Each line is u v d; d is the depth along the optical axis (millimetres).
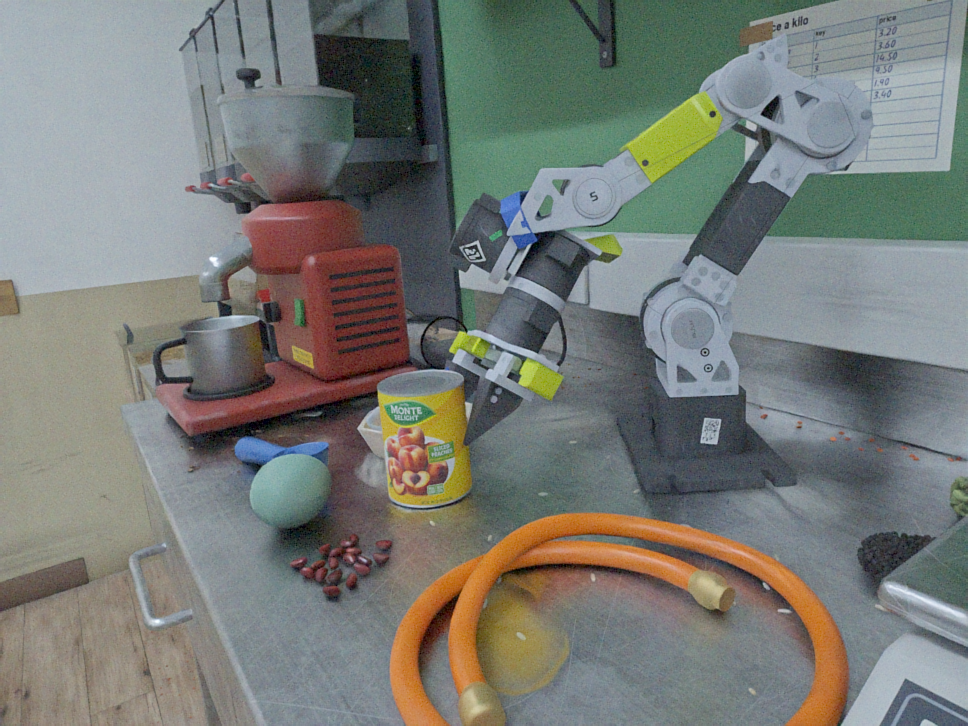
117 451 2157
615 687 362
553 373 557
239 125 812
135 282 2114
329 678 383
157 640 1849
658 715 341
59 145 1953
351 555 499
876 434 667
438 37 1229
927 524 502
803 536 497
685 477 583
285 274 895
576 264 616
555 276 608
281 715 358
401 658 372
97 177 2017
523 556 472
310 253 840
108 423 2131
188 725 1538
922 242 597
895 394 644
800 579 418
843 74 651
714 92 560
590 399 840
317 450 663
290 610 449
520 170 1107
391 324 901
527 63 1043
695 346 599
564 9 954
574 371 969
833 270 631
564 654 389
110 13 1974
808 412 724
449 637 387
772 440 676
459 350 667
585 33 929
